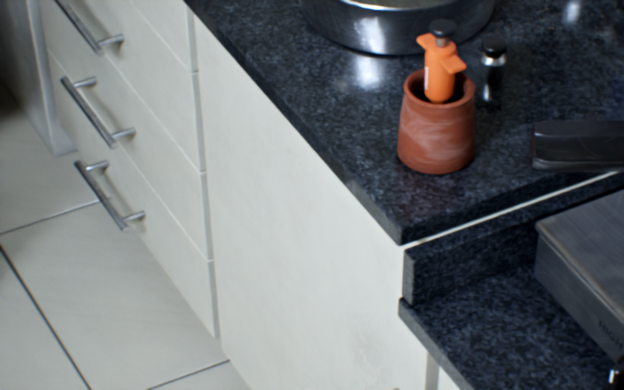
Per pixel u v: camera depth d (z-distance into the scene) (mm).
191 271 2399
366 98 1667
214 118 2035
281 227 1973
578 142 1366
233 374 2498
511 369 1543
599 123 1375
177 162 2247
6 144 2863
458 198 1565
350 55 1715
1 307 2597
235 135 1991
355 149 1614
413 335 1737
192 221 2294
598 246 1519
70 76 2577
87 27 2382
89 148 2649
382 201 1563
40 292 2618
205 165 2174
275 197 1951
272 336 2176
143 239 2571
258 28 1748
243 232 2111
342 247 1820
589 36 1733
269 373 2254
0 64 2925
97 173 2666
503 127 1635
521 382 1532
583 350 1558
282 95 1673
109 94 2418
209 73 1986
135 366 2509
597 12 1761
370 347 1865
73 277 2640
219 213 2170
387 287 1749
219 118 2019
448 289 1607
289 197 1908
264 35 1739
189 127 2139
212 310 2388
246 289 2196
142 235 2567
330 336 1971
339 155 1609
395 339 1787
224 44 1761
